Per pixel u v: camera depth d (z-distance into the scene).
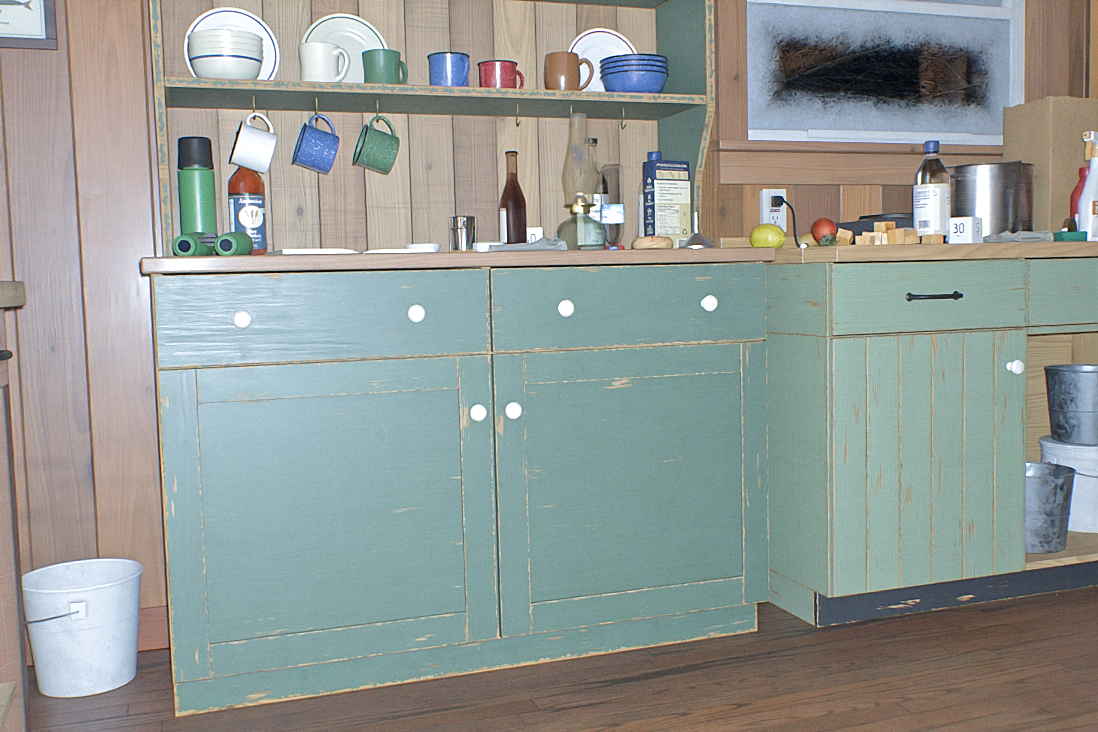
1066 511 2.702
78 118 2.329
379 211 2.539
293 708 2.093
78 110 2.328
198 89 2.160
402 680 2.207
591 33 2.669
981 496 2.537
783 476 2.594
